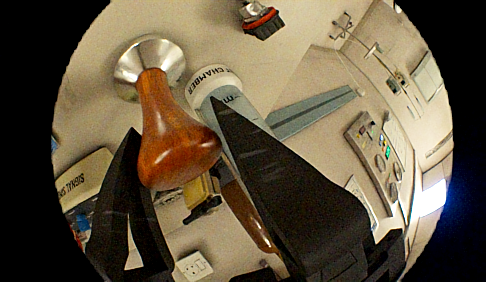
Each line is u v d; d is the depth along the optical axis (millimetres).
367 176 789
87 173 79
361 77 1782
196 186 172
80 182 70
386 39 1240
